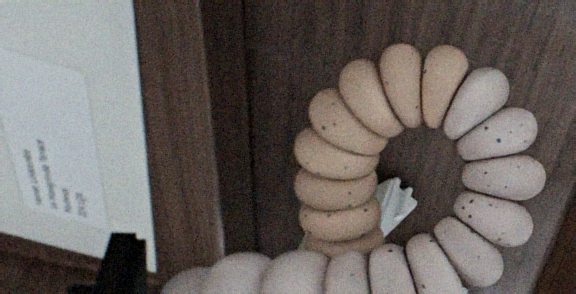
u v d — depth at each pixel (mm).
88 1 322
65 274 456
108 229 429
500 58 332
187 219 421
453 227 187
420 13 320
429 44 331
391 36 330
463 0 314
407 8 319
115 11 324
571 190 384
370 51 337
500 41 326
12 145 389
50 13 329
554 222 401
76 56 344
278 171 396
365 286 184
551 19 316
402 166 384
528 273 433
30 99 365
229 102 337
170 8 324
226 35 314
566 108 347
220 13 302
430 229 415
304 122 370
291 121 370
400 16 322
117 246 185
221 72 318
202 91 309
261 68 349
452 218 190
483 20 319
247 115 365
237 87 342
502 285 443
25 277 449
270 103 364
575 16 314
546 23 317
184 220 422
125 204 413
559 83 338
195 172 394
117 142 380
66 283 453
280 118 370
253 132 378
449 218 190
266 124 373
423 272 183
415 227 415
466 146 186
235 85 339
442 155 376
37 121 375
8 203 422
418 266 184
